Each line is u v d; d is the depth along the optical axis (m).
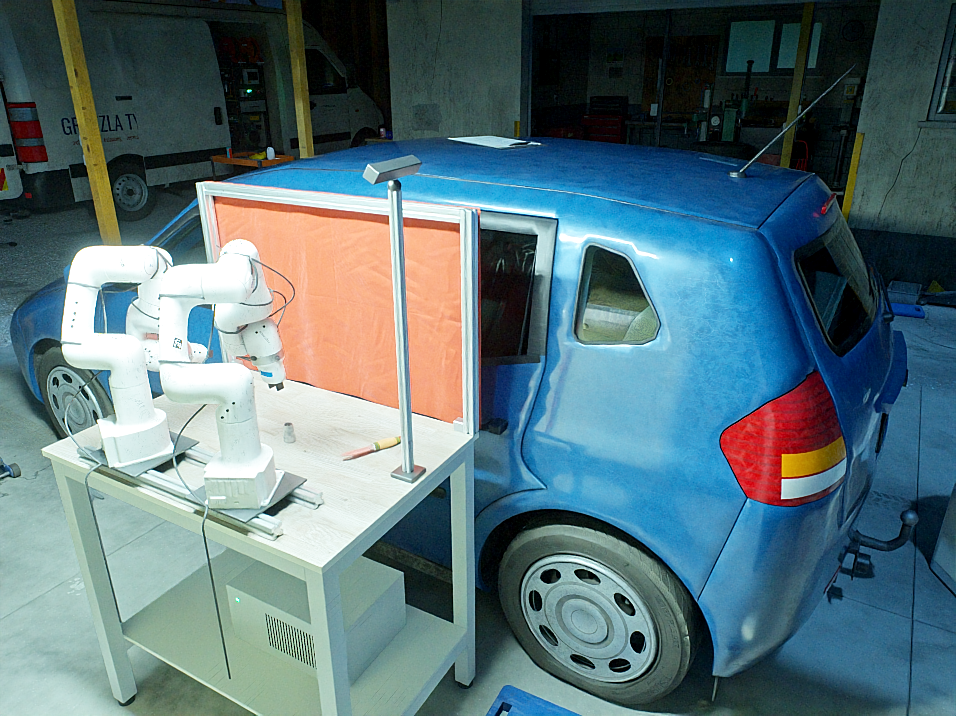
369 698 1.759
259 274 1.494
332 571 1.357
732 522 1.656
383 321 1.836
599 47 11.408
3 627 2.311
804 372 1.623
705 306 1.658
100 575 1.864
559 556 1.957
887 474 3.133
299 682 1.807
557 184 1.948
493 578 2.515
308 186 2.278
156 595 2.446
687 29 10.645
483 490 2.010
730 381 1.635
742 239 1.657
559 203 1.865
